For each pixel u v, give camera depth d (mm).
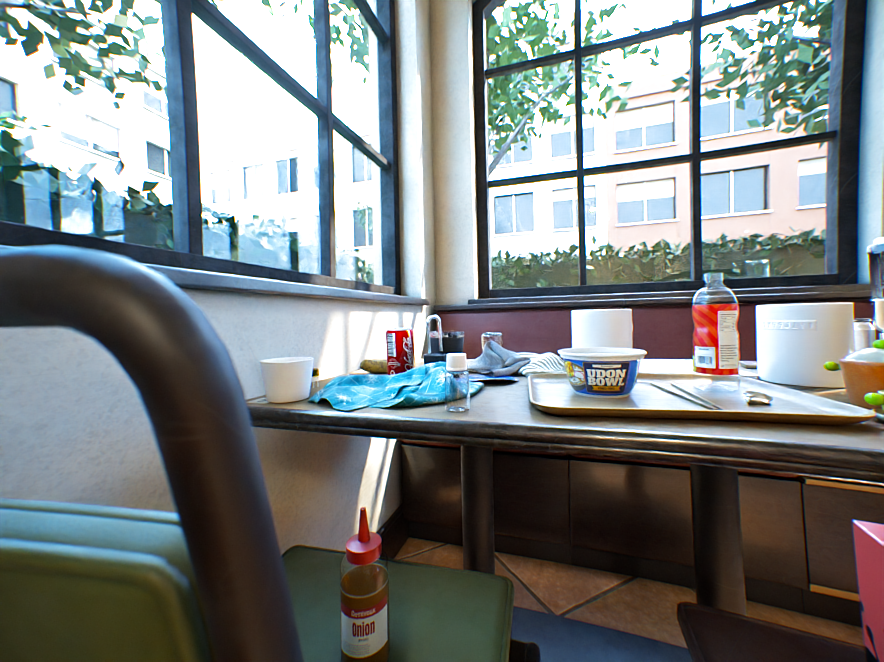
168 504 592
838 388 660
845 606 1045
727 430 432
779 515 1049
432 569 570
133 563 95
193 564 87
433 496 1359
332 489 1003
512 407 568
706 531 707
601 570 1224
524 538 1298
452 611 480
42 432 458
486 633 452
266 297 794
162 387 76
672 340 1478
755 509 1064
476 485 834
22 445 444
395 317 1409
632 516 1159
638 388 666
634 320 1531
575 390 636
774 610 1077
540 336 1642
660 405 539
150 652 99
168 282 85
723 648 437
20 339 442
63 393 475
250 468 89
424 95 1764
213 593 88
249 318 749
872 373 506
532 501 1251
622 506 1167
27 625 105
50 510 119
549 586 1156
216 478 82
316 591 523
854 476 372
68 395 480
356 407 579
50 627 104
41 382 457
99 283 76
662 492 1133
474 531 835
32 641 106
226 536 85
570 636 953
